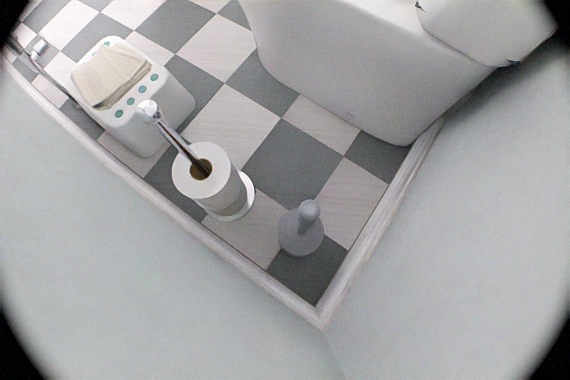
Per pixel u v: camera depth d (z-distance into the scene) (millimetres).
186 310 197
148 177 705
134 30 849
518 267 160
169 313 174
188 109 738
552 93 226
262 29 598
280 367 209
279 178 701
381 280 389
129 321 133
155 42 831
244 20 848
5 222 123
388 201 599
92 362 89
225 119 749
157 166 713
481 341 151
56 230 163
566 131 180
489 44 271
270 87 776
